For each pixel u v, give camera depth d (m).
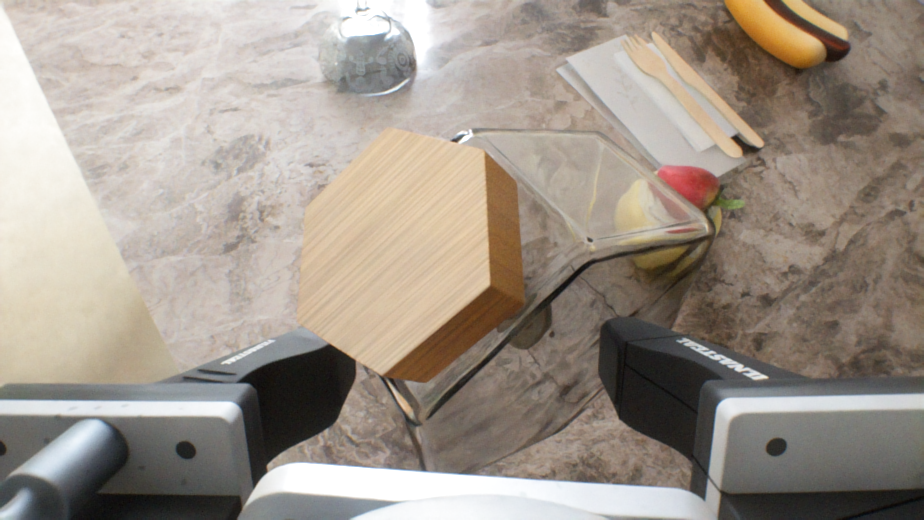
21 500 0.062
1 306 1.138
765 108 0.525
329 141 0.473
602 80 0.516
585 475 0.357
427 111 0.496
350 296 0.117
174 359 0.376
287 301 0.401
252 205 0.438
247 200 0.440
